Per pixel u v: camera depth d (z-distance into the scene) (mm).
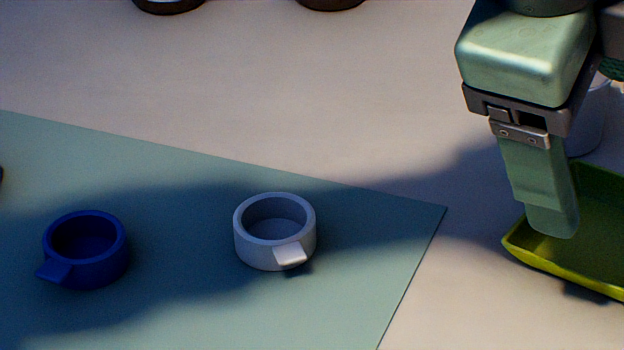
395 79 1050
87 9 1124
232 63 1070
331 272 910
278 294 897
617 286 866
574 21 686
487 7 699
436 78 1050
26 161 994
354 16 1107
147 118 1027
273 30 1097
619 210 936
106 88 1052
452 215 946
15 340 876
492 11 697
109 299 899
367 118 1020
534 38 686
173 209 956
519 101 706
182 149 999
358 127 1013
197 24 1106
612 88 1036
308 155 993
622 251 910
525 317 880
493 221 941
